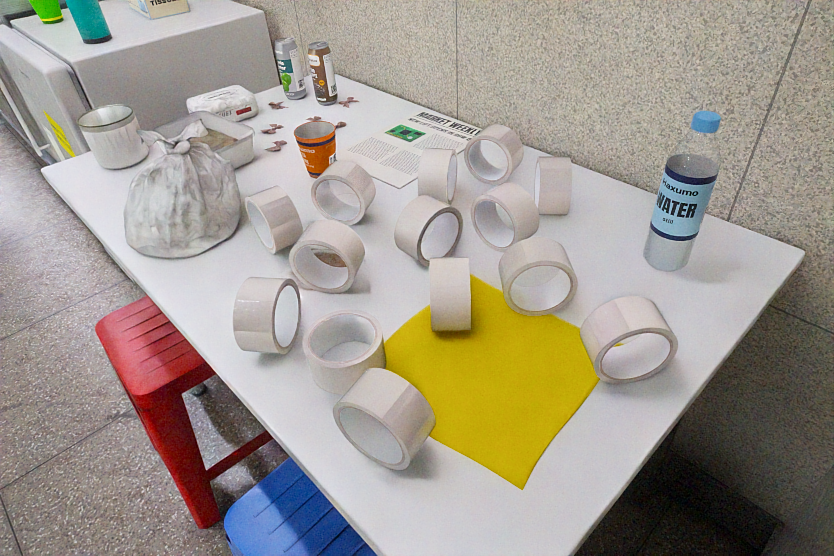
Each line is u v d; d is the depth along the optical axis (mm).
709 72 791
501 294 753
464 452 569
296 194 985
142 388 1018
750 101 770
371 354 615
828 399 901
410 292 767
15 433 1492
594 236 847
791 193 790
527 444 573
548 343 680
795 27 692
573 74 954
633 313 583
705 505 1223
